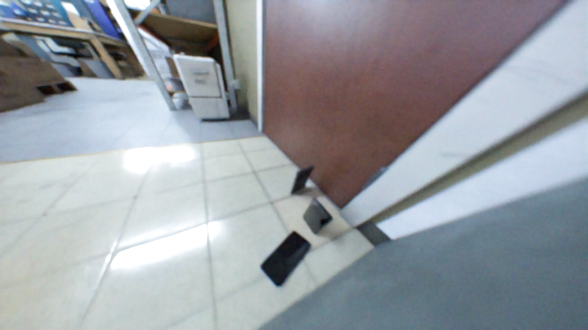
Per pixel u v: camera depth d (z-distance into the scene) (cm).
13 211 38.1
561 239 7.4
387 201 30.0
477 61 16.8
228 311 25.8
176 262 31.4
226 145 80.1
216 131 96.0
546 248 7.4
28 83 120.8
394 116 25.9
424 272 11.4
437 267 11.1
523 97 14.3
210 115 106.6
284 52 51.2
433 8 18.7
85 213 39.3
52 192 44.2
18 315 23.4
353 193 39.8
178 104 149.0
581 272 5.5
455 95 19.0
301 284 29.9
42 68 135.6
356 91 31.1
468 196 20.3
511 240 9.5
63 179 49.0
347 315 11.3
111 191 46.3
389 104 26.1
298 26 41.5
